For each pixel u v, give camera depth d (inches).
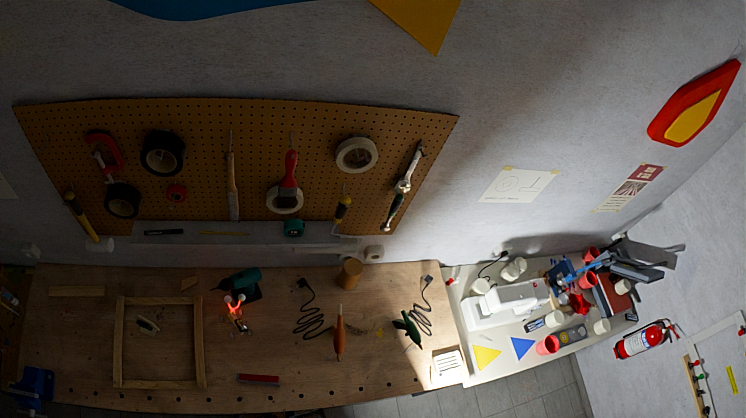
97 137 26.91
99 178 32.22
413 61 30.22
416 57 29.90
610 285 76.63
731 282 51.78
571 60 32.14
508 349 64.51
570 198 58.74
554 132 42.02
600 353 88.97
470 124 38.44
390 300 60.82
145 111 27.26
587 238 79.72
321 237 46.30
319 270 60.73
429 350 56.84
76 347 39.52
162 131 29.21
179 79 26.57
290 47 26.81
